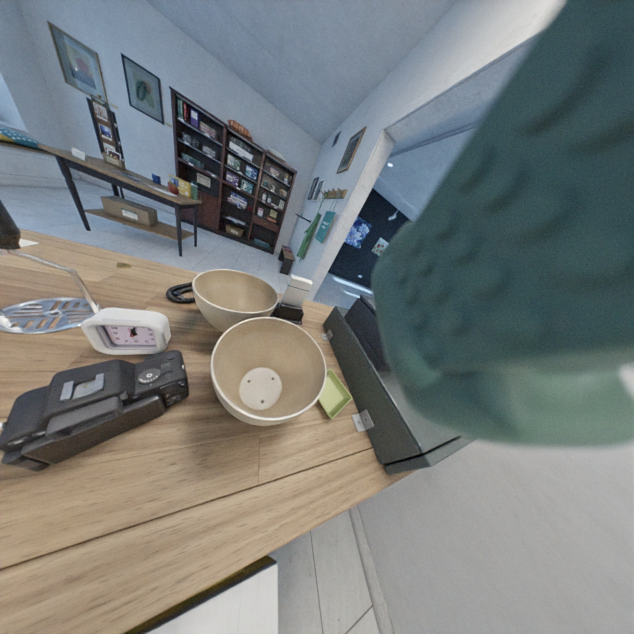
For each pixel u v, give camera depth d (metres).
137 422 0.177
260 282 0.406
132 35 1.987
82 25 1.877
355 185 1.448
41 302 0.241
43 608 0.102
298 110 2.430
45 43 1.894
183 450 0.184
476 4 0.734
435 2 0.874
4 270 0.255
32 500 0.126
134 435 0.177
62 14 1.812
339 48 1.337
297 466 0.218
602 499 0.298
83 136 2.398
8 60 1.743
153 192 1.578
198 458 0.184
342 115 2.066
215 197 3.032
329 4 1.103
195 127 2.408
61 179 2.132
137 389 0.162
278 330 0.309
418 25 0.988
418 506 0.557
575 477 0.325
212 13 1.606
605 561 0.285
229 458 0.196
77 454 0.152
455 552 0.455
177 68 2.213
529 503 0.366
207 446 0.196
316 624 0.538
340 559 0.672
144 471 0.161
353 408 0.336
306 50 1.493
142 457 0.167
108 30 1.932
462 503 0.463
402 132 1.151
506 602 0.366
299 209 3.790
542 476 0.359
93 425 0.137
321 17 1.196
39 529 0.119
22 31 1.786
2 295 0.227
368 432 0.301
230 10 1.487
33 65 1.917
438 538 0.493
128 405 0.160
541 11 0.506
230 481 0.181
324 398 0.320
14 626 0.095
